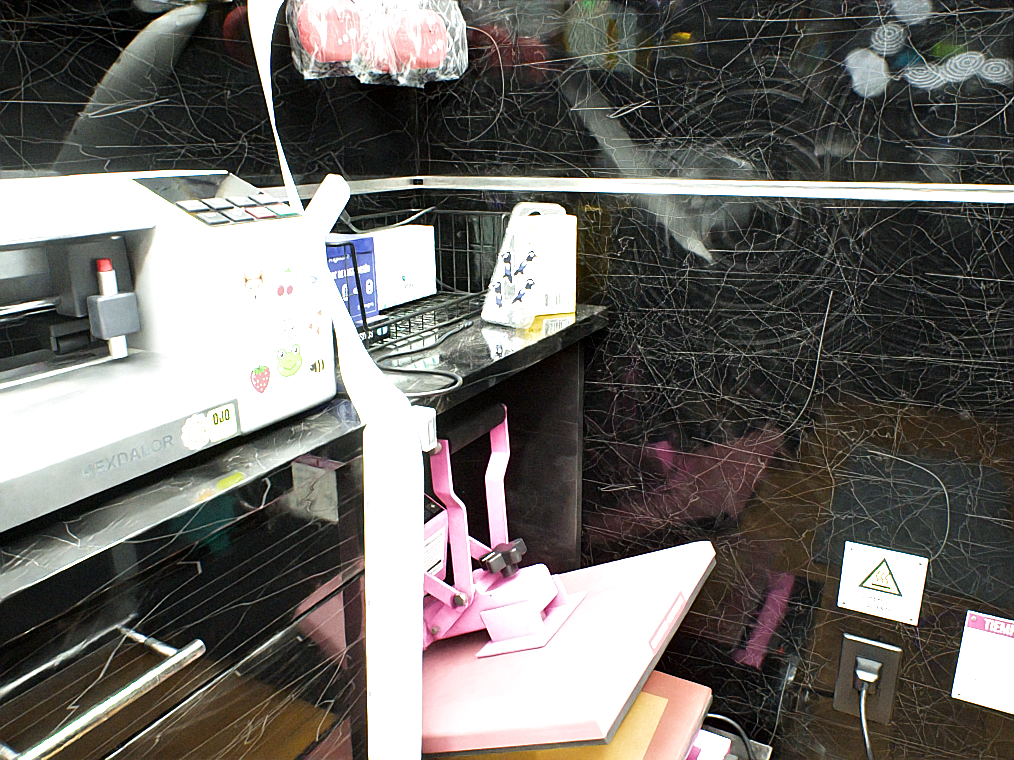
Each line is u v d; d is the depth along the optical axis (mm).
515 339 863
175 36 752
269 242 558
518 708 760
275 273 565
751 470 992
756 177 896
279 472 536
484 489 1186
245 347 550
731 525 1026
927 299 842
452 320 935
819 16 822
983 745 938
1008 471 847
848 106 831
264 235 556
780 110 865
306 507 586
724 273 943
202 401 530
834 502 951
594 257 1021
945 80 782
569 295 986
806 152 863
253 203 588
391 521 644
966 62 770
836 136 844
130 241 565
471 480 1194
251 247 543
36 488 433
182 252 539
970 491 871
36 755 385
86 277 533
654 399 1032
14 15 623
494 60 1017
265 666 570
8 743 407
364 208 1029
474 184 1092
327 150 954
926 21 777
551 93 991
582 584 1005
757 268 923
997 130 772
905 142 814
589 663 771
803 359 924
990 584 887
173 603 490
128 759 475
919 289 844
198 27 773
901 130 813
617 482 1093
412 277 1042
